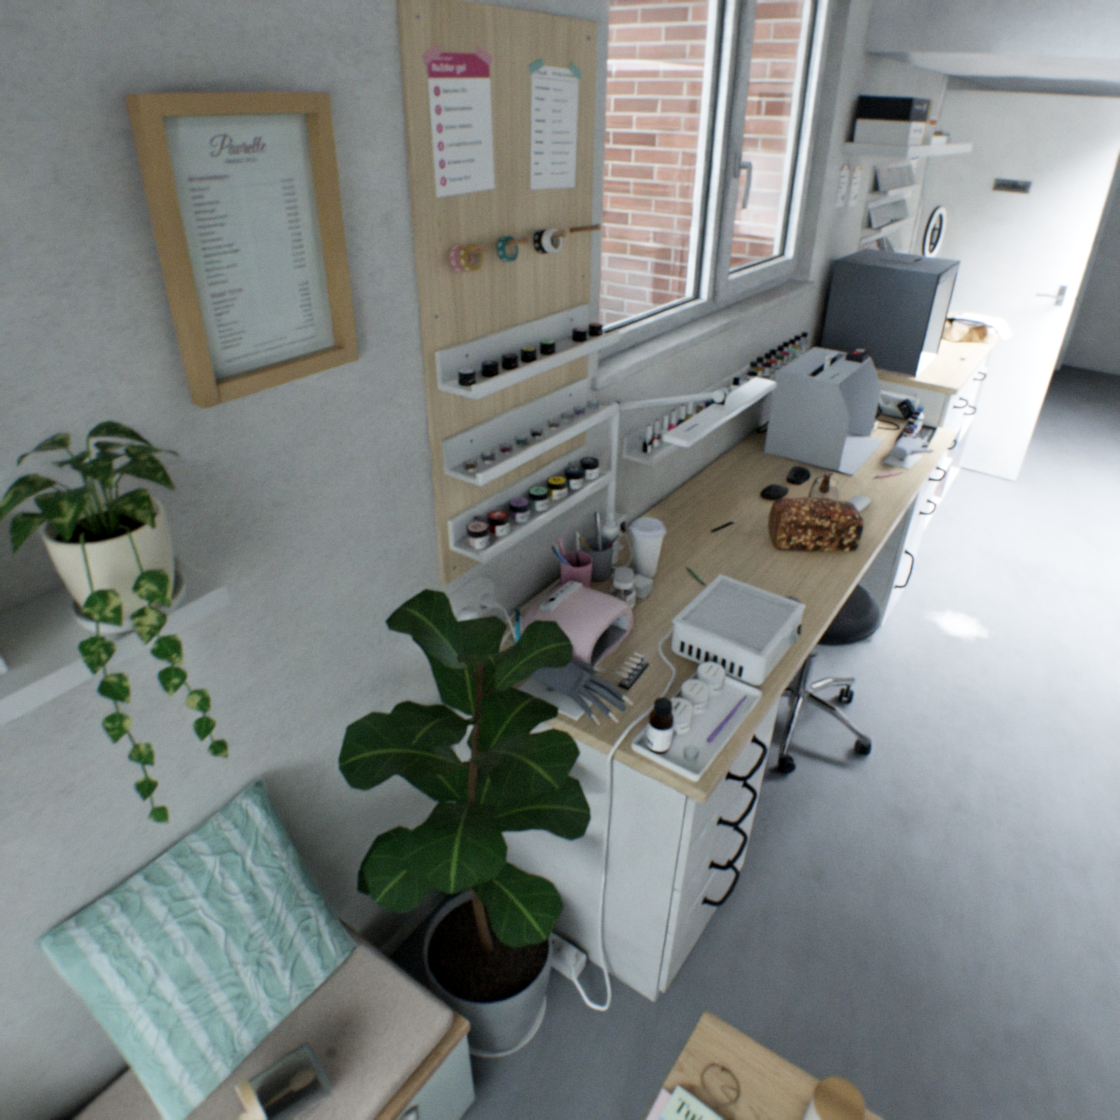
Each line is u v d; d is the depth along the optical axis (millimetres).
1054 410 5366
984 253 3921
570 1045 1680
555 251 1455
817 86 2504
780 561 2048
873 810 2266
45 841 1020
